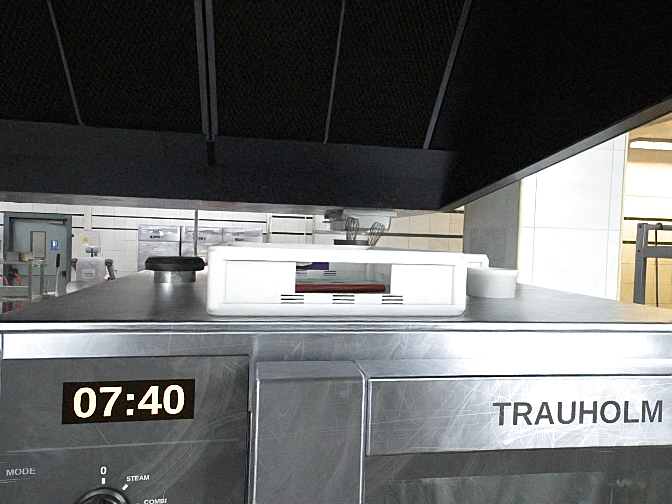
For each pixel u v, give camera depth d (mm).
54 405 454
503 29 950
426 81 1003
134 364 464
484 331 532
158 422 470
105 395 461
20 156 1016
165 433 472
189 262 824
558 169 1173
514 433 461
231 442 483
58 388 454
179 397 472
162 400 470
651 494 670
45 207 8892
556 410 468
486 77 1012
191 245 8491
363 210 1281
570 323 545
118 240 9118
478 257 912
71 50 892
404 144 1097
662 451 493
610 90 698
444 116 1062
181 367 472
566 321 548
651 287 4887
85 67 915
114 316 486
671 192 4893
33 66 904
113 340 466
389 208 1228
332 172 1121
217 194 1141
